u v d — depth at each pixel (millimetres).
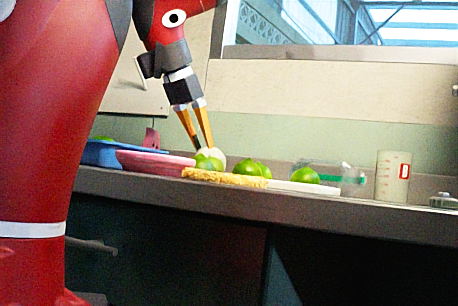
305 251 779
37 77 403
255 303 642
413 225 544
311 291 828
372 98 1204
